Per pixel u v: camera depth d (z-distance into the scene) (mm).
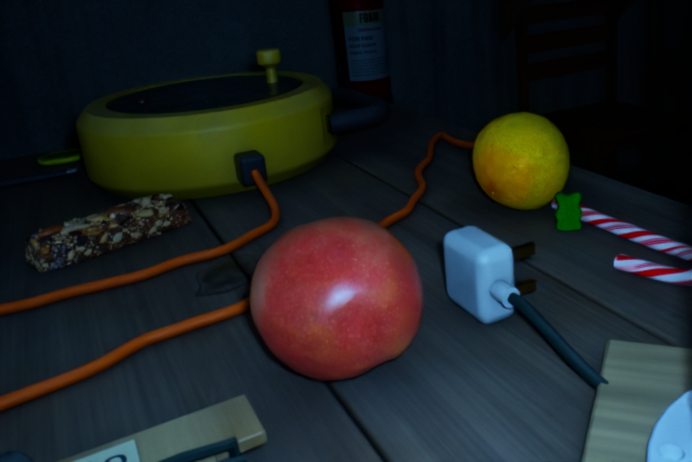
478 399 315
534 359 342
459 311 392
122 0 1835
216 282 450
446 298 408
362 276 301
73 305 432
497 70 2486
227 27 1985
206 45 1967
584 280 418
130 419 319
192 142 590
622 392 295
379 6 2033
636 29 2779
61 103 1818
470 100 2457
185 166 595
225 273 462
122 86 1882
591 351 346
